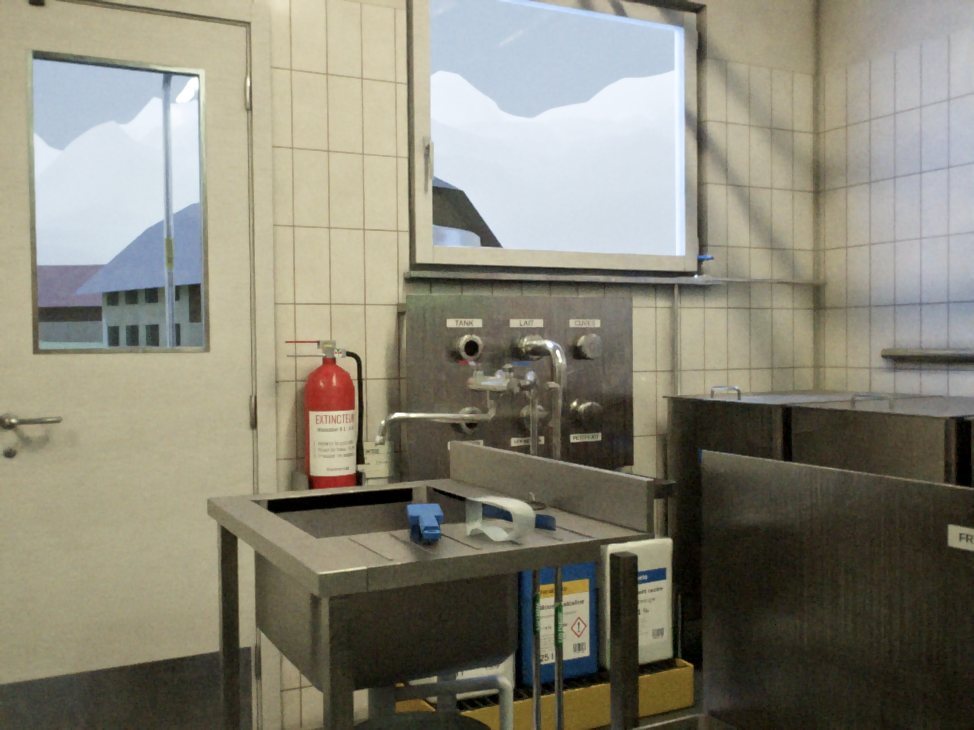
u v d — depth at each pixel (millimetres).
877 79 3879
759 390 4042
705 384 3911
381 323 3273
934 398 3355
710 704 1826
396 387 3302
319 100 3161
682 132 3875
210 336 3018
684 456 3592
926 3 3671
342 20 3192
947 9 3592
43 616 2815
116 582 2905
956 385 3591
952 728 1366
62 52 2812
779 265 4081
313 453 3027
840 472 1536
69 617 2847
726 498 1775
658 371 3803
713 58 3900
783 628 1654
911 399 3313
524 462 2209
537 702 2253
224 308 3036
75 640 2856
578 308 3464
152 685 2956
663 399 3817
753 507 1713
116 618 2907
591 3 3655
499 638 1986
